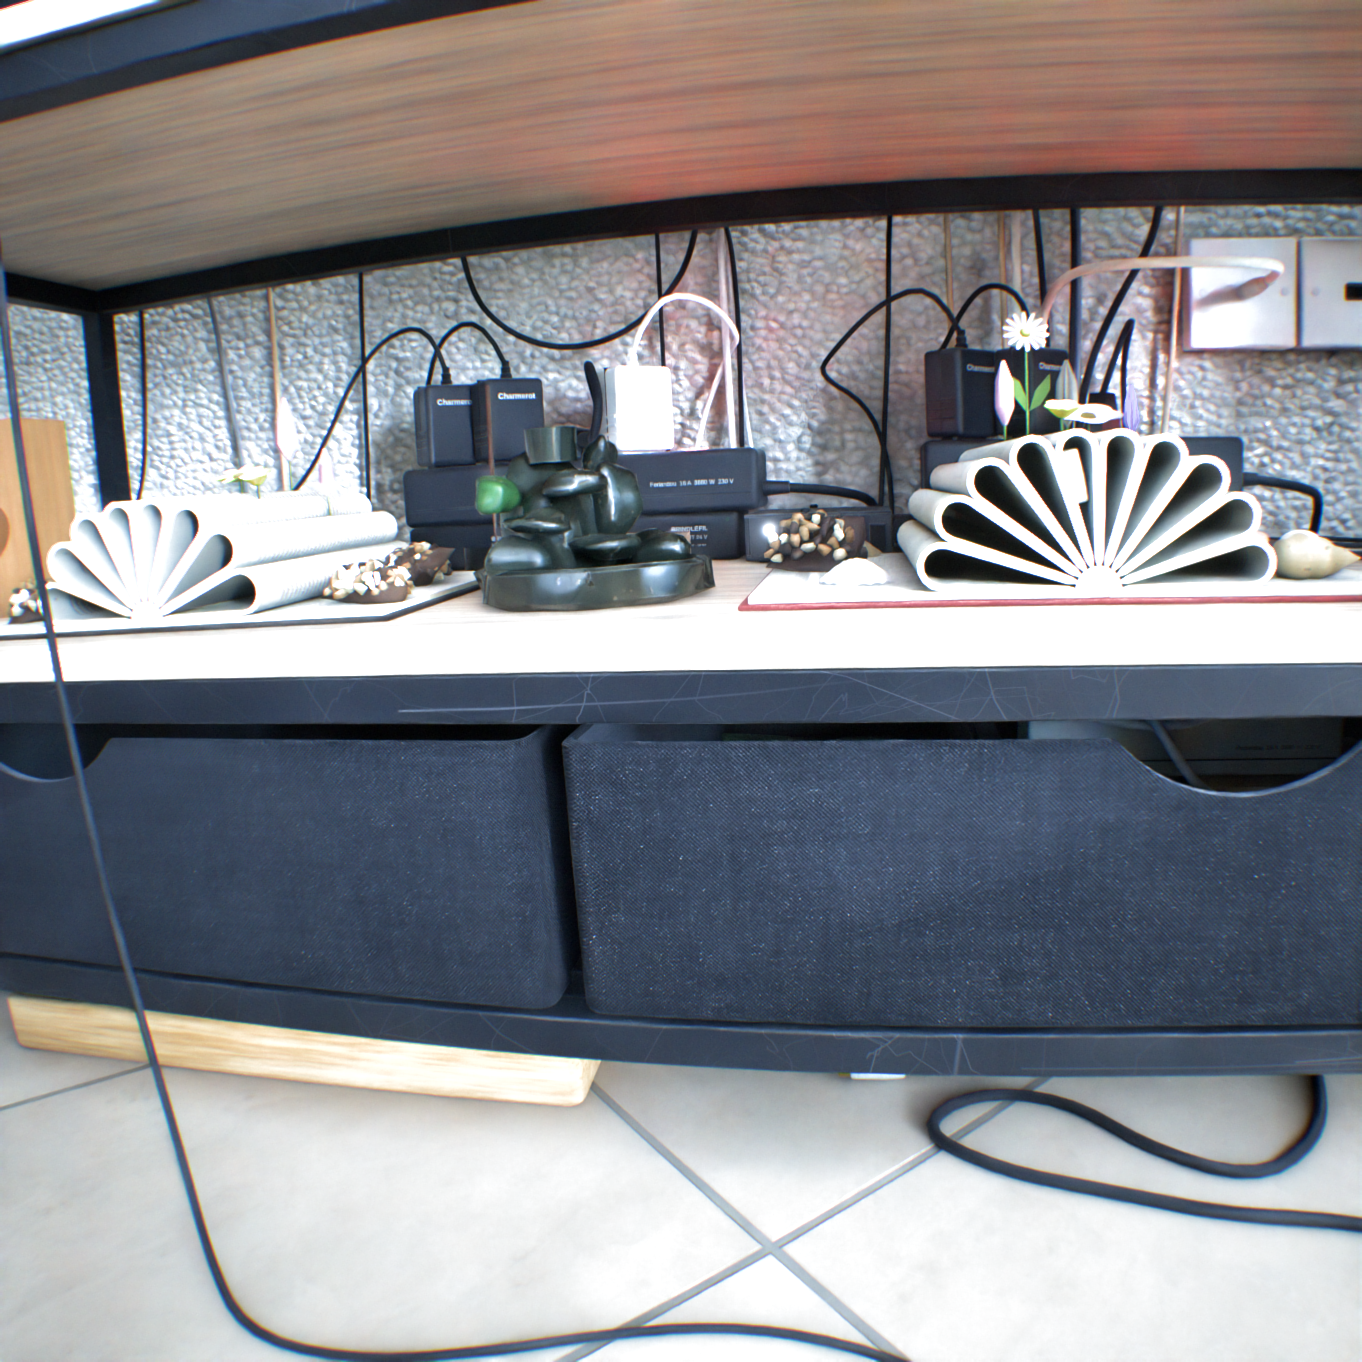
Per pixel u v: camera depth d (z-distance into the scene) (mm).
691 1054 391
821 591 406
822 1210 388
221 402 821
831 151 576
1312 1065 346
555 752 411
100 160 483
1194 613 342
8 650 416
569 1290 350
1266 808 333
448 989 408
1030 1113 441
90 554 448
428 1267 362
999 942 361
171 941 432
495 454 672
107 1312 333
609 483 451
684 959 385
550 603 419
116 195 541
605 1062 509
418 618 432
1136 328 682
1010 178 627
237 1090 483
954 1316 327
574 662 364
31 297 694
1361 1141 393
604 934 389
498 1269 361
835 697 350
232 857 415
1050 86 470
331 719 387
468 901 397
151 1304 338
